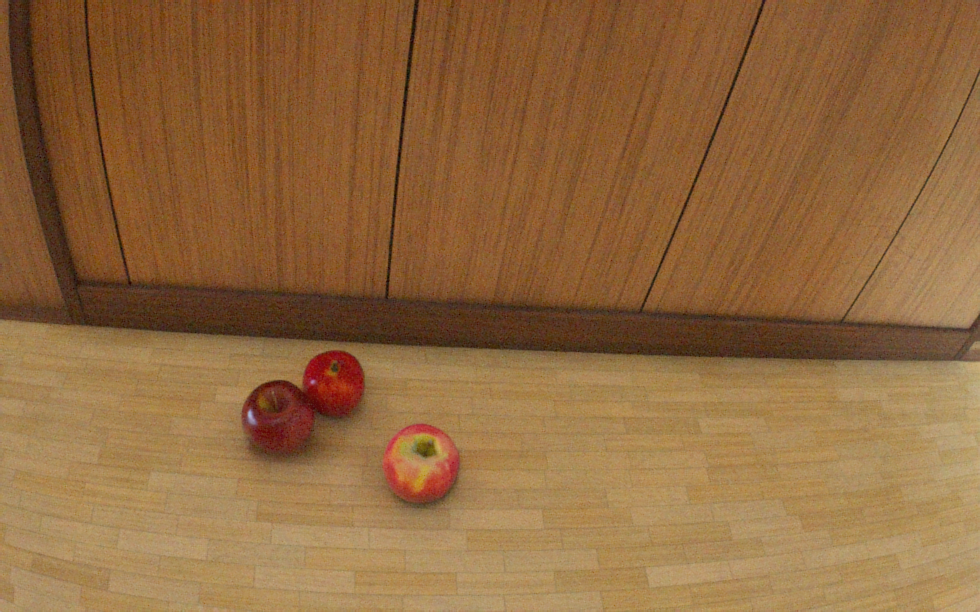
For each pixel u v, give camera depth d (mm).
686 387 915
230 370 814
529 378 885
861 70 664
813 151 738
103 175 677
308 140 681
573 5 604
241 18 579
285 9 579
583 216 782
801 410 917
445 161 715
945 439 915
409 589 661
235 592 621
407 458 687
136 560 618
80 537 617
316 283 818
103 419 727
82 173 671
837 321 955
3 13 520
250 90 633
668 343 932
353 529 698
